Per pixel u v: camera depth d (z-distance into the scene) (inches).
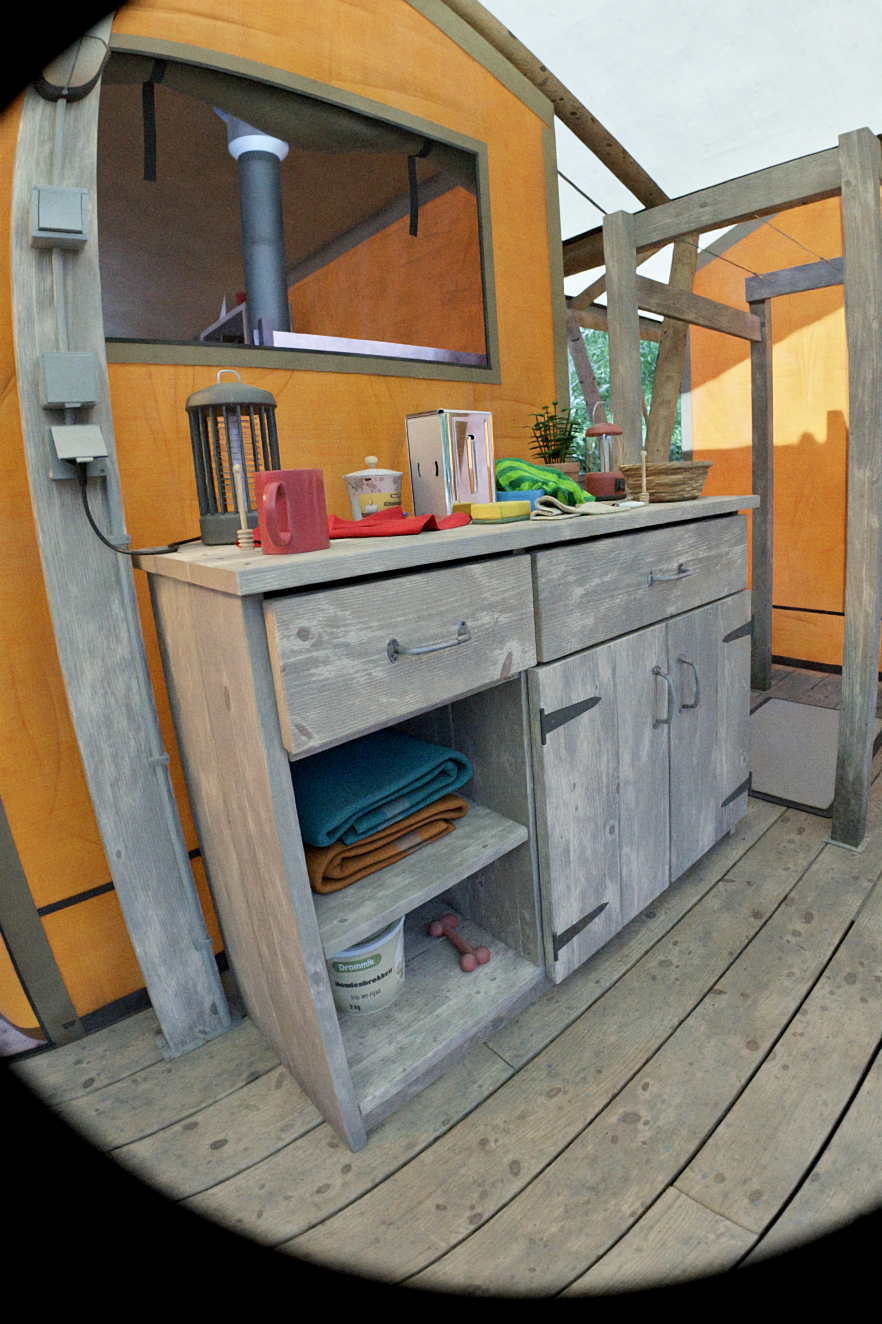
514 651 35.56
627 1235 26.14
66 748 37.91
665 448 82.15
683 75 64.09
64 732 37.79
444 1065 37.05
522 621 35.82
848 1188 26.69
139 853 36.32
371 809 35.26
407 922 47.27
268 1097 35.08
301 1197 28.34
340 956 36.36
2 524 34.46
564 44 63.68
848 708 56.49
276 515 26.19
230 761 30.73
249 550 30.82
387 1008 38.71
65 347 30.88
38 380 30.30
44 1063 35.04
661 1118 33.13
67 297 31.08
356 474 40.66
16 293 29.19
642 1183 29.16
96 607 33.89
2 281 32.76
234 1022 40.94
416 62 51.65
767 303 90.62
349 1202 28.47
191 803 39.34
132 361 38.90
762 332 91.23
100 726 34.43
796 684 103.85
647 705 46.23
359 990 37.43
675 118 70.94
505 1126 33.28
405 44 50.56
